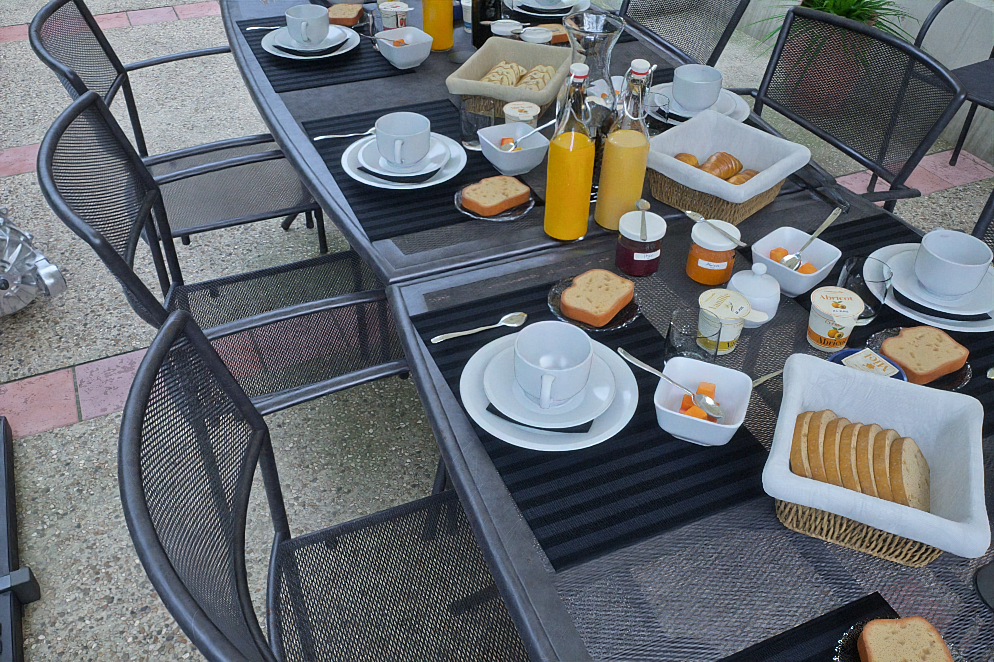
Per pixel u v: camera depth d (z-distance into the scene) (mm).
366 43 1964
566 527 905
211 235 2685
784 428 896
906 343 1108
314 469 1943
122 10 4259
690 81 1620
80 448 1976
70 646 1590
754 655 794
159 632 1617
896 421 975
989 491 959
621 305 1176
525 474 961
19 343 2260
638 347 1139
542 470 966
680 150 1473
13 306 2258
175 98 3466
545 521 911
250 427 1144
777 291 1147
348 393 2140
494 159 1467
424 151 1454
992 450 1009
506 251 1318
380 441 2015
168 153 1737
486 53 1770
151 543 766
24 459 1945
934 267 1178
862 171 3121
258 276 1798
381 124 1471
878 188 3019
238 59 1887
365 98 1735
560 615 825
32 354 2227
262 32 2005
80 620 1632
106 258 1183
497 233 1364
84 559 1740
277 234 2697
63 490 1878
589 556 877
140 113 3351
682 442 1005
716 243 1202
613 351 1095
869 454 898
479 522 912
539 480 955
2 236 2182
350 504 1867
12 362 2201
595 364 1067
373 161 1479
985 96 2574
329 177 1479
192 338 1052
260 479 1916
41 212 2769
